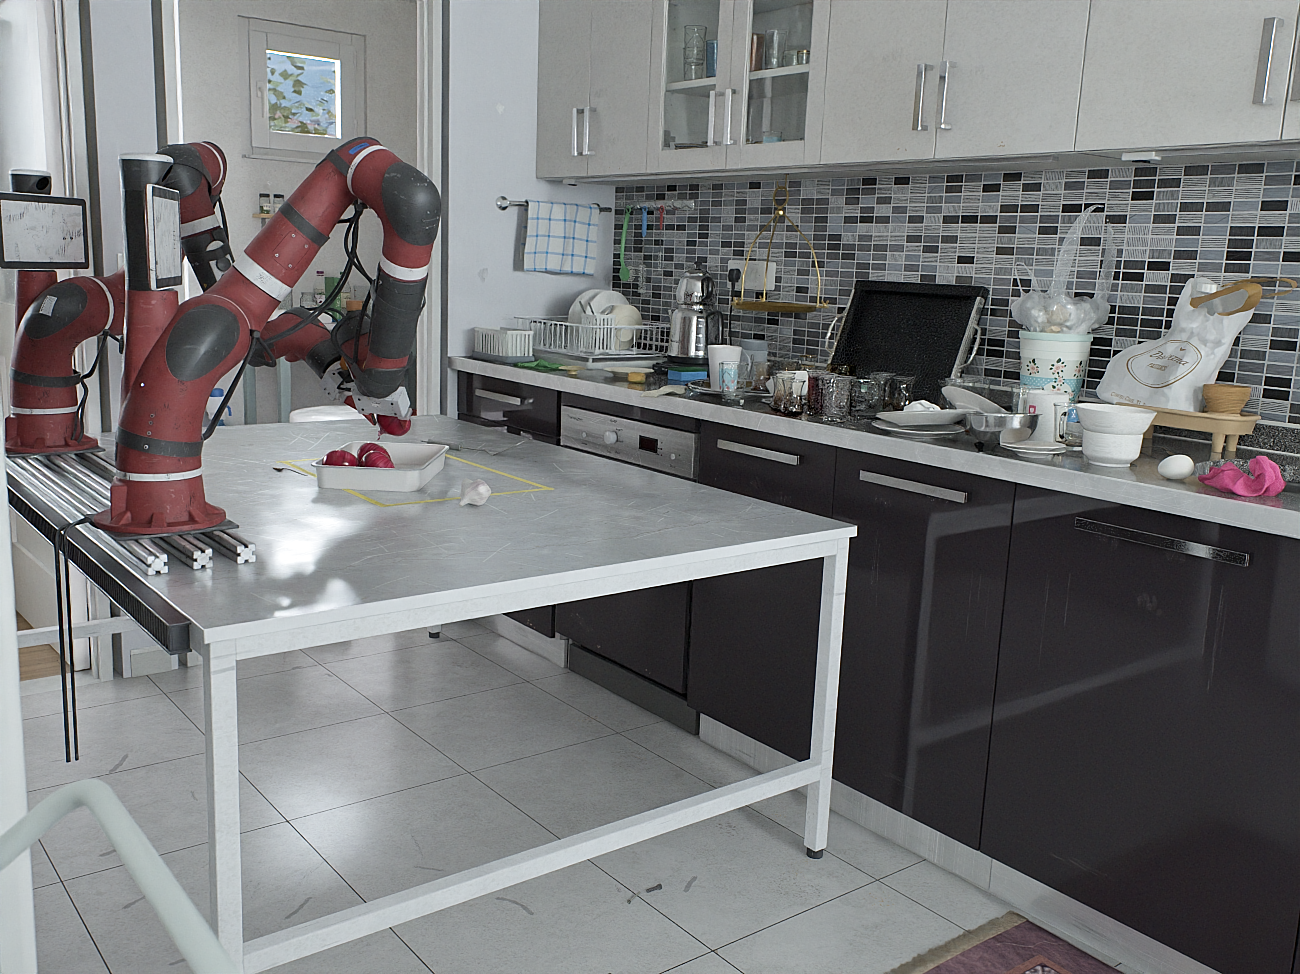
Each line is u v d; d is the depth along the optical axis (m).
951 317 2.999
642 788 2.812
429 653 3.688
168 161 1.923
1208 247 2.507
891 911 2.323
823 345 3.403
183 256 2.754
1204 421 2.371
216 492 2.457
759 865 2.477
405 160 5.746
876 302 3.201
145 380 1.937
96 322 2.639
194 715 3.140
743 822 2.663
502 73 3.776
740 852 2.528
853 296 3.235
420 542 2.109
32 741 2.943
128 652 3.380
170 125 3.201
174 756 2.888
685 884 2.390
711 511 2.466
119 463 1.977
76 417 2.683
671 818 2.220
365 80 5.571
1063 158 2.511
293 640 1.688
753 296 3.615
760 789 2.360
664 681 3.126
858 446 2.468
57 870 2.355
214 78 5.145
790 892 2.377
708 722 3.074
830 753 2.476
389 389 2.351
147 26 3.124
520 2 3.771
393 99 5.655
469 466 2.867
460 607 1.851
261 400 5.521
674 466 3.013
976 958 2.168
